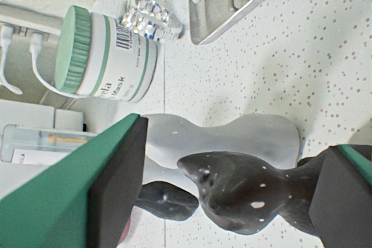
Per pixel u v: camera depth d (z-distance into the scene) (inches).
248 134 8.18
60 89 16.65
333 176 2.60
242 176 4.68
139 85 17.40
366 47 7.57
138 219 17.04
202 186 5.19
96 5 20.63
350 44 7.93
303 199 5.47
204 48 13.55
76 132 21.80
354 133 7.57
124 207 2.36
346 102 7.84
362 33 7.70
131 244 17.41
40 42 22.85
